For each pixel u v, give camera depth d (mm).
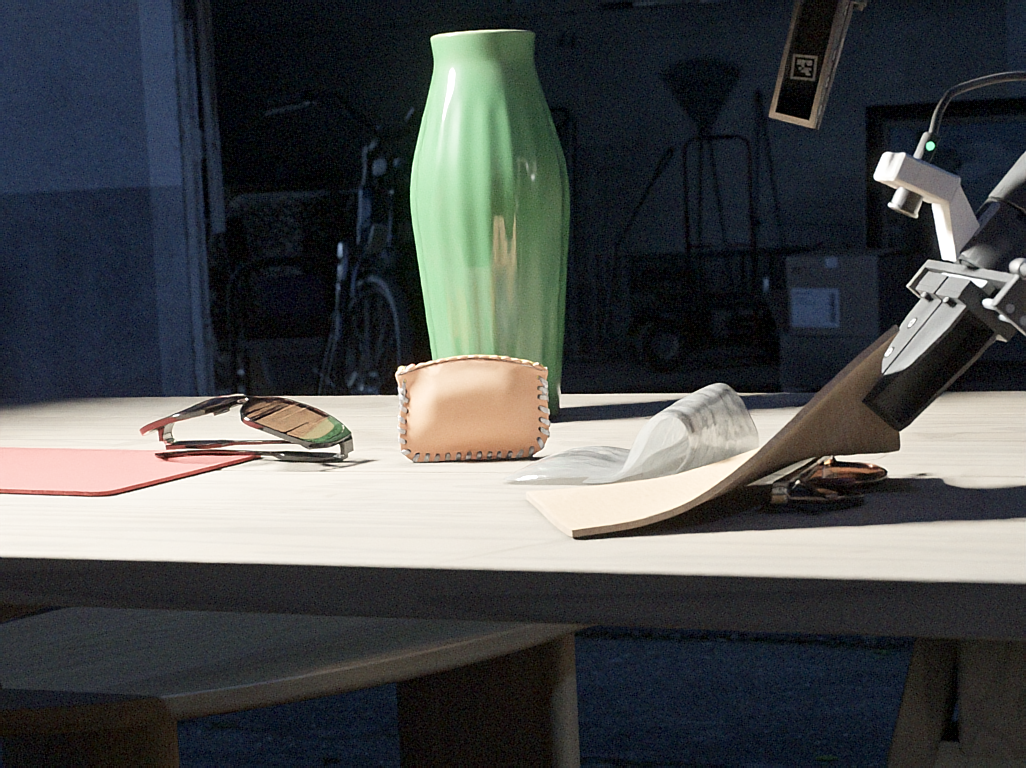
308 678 2109
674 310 9832
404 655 2175
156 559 1021
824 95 1113
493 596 957
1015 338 6589
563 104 12119
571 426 1500
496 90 1501
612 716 3545
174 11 4952
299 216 7550
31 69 4936
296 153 12776
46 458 1421
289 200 7567
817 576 901
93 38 4866
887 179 1106
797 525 1029
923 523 1018
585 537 1022
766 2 11624
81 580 1037
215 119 5069
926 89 11357
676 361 9883
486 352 1513
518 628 2286
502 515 1103
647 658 3964
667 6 11831
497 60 1505
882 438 1130
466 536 1041
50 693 2075
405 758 2719
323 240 7532
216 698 2064
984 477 1162
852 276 6536
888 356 1138
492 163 1491
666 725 3472
